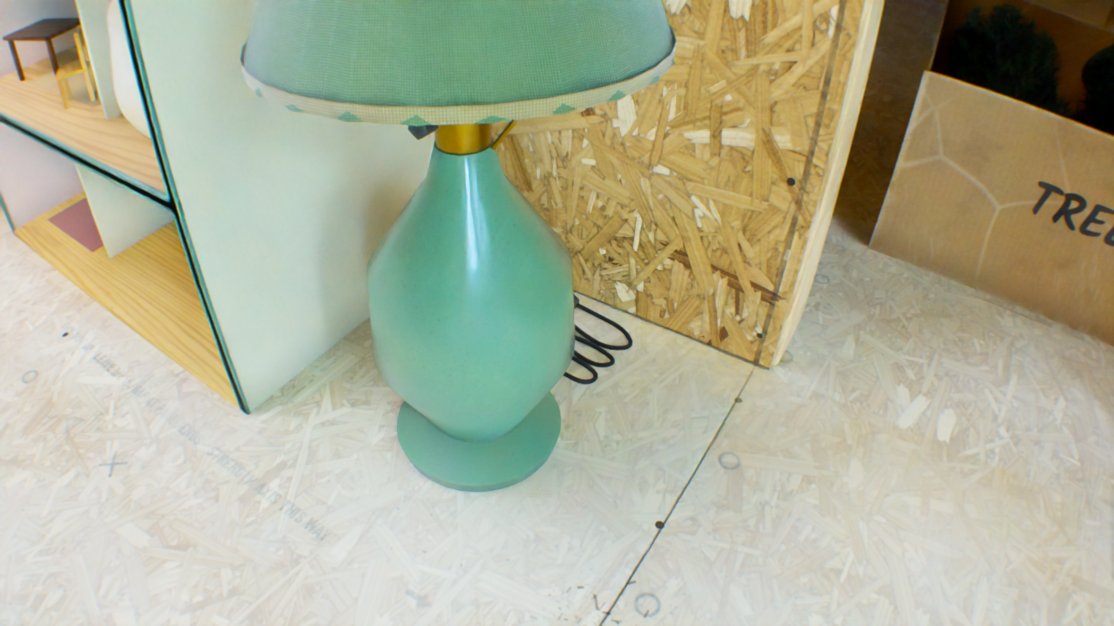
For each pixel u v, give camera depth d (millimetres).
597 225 660
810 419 596
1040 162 638
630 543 499
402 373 459
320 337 636
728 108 523
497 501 527
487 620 449
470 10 272
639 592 468
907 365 651
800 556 488
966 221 724
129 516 494
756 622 448
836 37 447
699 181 574
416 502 523
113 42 461
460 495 530
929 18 1810
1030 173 651
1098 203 617
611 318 698
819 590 465
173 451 549
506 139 663
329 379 623
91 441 550
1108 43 1066
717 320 642
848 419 595
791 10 454
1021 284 717
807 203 529
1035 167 644
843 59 452
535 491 535
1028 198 666
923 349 669
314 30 283
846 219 863
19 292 712
